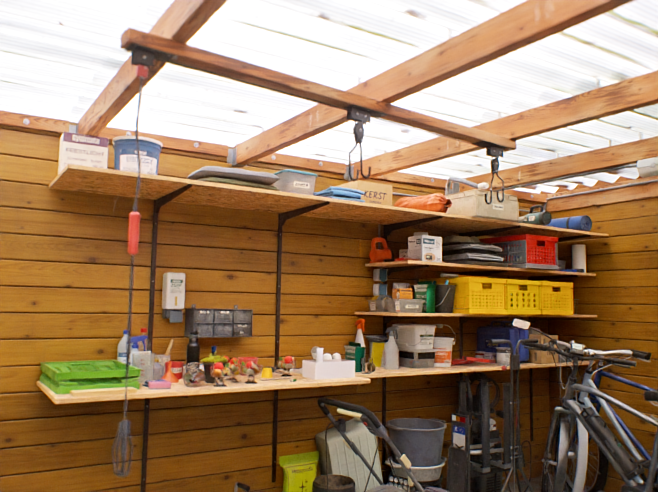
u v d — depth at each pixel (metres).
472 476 3.787
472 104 2.799
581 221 4.451
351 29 2.139
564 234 4.490
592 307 4.672
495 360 4.087
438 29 2.127
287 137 3.022
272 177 3.106
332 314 3.877
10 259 2.917
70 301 3.040
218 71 1.977
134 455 3.152
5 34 2.194
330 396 3.824
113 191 3.069
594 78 2.589
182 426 3.299
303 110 2.915
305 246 3.802
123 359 3.064
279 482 3.586
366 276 4.042
